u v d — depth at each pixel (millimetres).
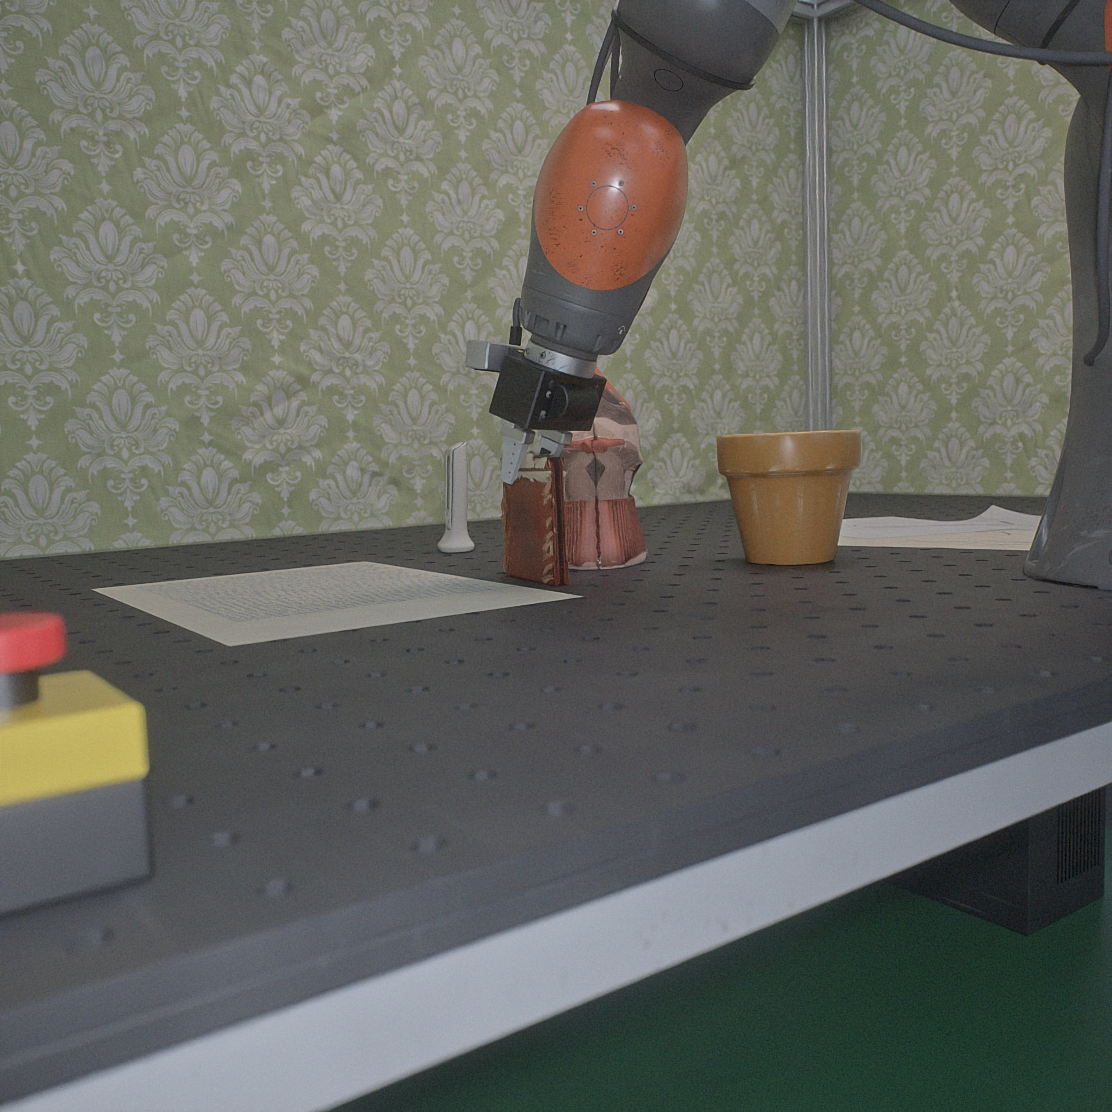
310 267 1630
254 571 1162
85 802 309
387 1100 1151
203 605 909
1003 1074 1158
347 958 299
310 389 1642
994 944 1450
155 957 271
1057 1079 1145
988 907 1515
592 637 698
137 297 1487
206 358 1547
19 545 1420
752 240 2170
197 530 1555
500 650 662
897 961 1413
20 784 299
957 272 2012
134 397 1493
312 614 836
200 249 1533
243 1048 293
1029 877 1459
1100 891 1575
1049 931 1481
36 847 302
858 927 1514
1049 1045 1209
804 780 405
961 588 850
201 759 447
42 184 1409
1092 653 591
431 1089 1168
